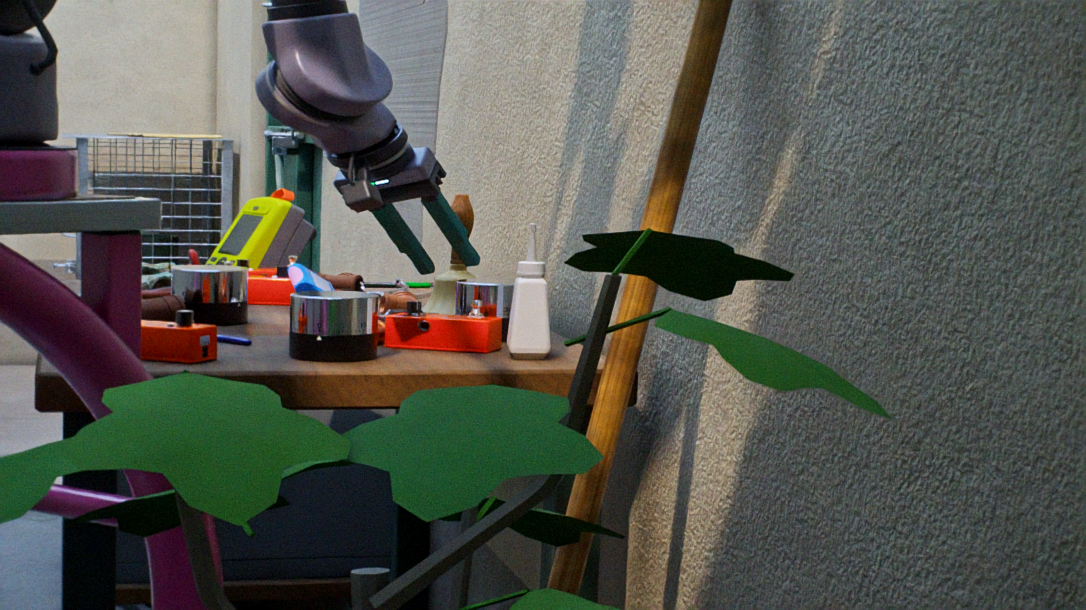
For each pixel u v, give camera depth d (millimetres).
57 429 5267
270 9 1579
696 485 1523
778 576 1346
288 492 2586
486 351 1687
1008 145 1018
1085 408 940
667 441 1597
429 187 1659
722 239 1463
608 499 1772
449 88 2526
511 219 2167
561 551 1415
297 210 2258
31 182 1201
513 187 2158
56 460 902
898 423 1151
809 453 1290
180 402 858
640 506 1672
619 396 1400
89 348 1243
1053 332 971
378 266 3108
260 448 838
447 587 2529
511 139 2168
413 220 2779
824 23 1267
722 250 1001
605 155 1786
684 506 1552
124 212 1255
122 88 6523
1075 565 949
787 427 1329
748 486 1406
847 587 1226
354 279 2223
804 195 1300
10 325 1219
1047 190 977
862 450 1203
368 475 2606
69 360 1245
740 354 895
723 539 1459
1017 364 1007
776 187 1352
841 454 1236
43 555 3770
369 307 1613
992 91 1036
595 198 1819
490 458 851
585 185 1855
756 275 1034
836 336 1245
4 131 1196
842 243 1236
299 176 4552
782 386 876
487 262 2292
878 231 1181
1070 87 956
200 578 952
